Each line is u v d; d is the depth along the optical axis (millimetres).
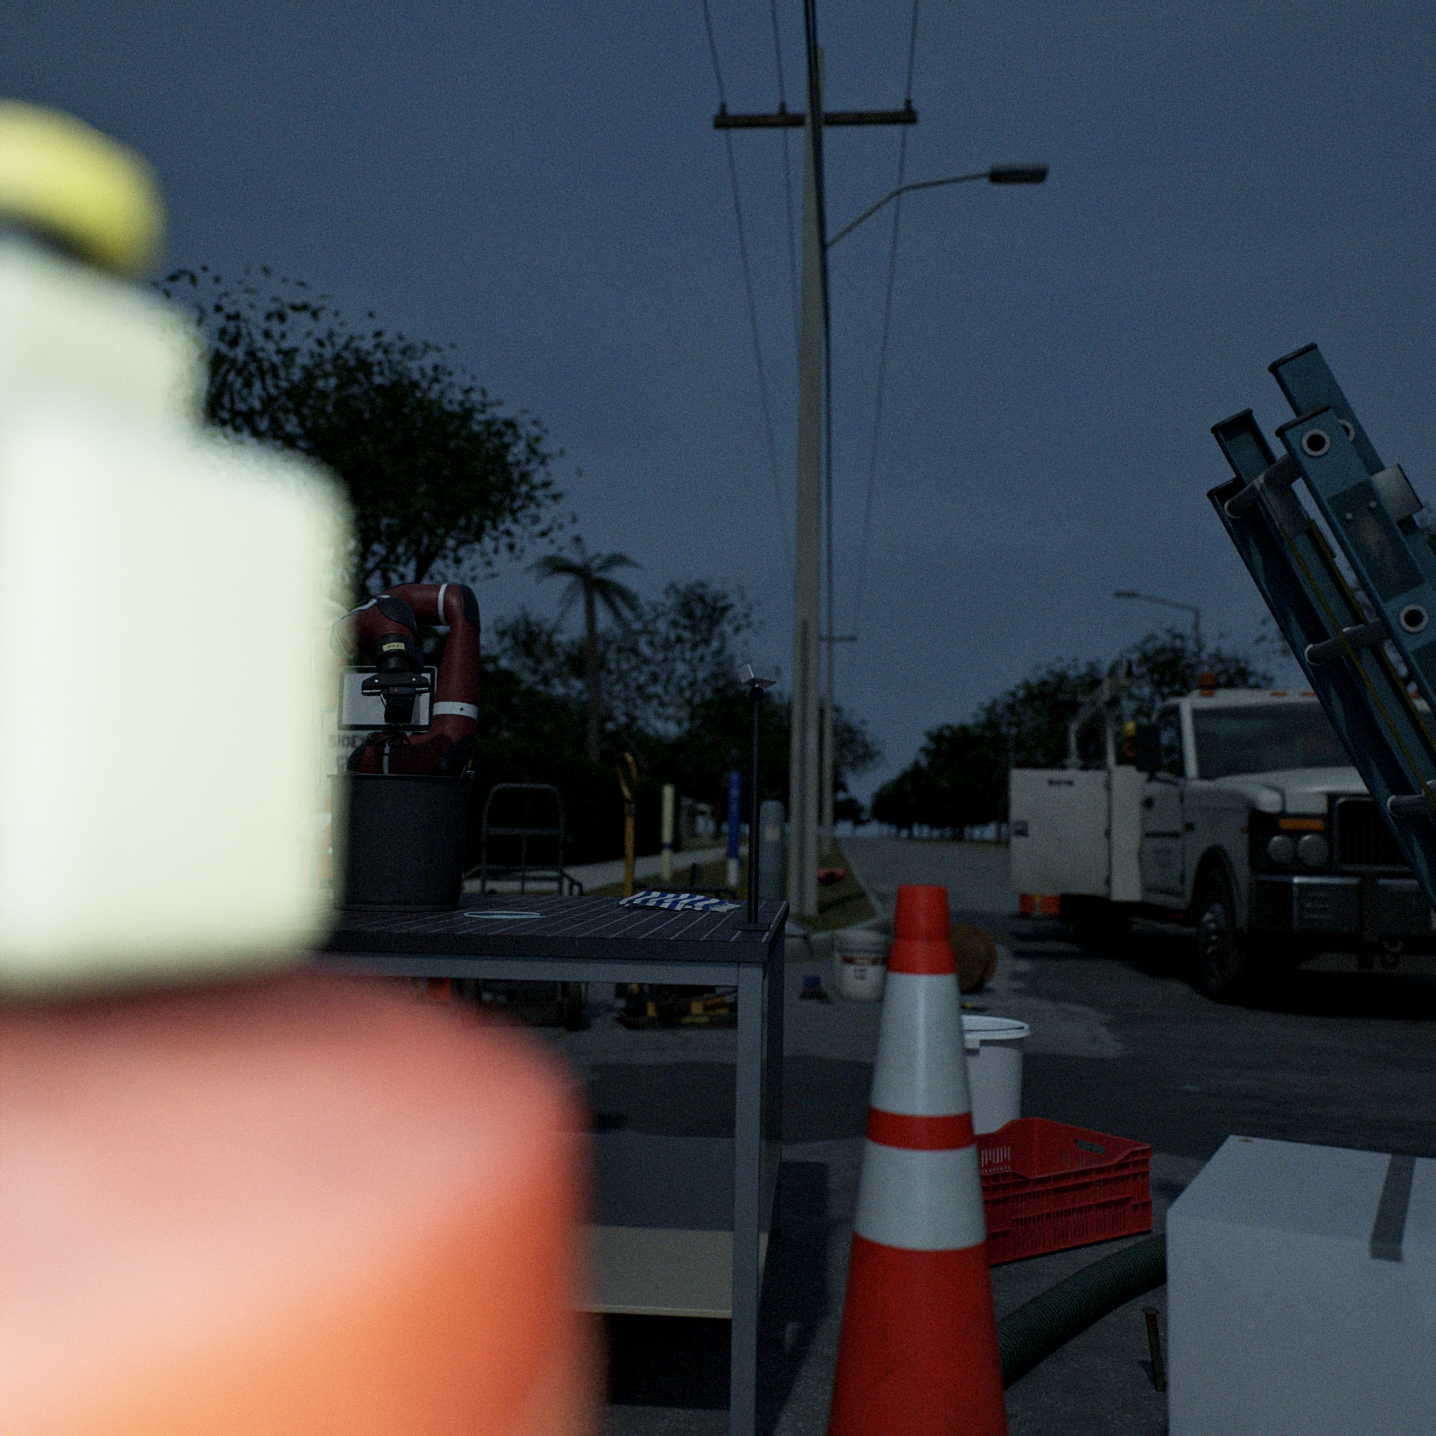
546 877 6804
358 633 2982
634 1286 2245
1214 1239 1668
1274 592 2524
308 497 283
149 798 245
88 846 234
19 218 288
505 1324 227
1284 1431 1614
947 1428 1471
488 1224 223
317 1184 199
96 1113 197
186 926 253
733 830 18702
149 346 295
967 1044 3884
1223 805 8283
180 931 252
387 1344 191
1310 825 7570
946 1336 1490
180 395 303
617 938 2155
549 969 2167
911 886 1592
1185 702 9736
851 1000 8036
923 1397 1476
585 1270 2321
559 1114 285
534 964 2170
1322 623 2462
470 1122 246
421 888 2702
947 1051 1553
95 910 235
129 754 242
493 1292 223
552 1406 253
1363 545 2101
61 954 232
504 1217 229
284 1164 201
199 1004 290
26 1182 173
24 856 226
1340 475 2113
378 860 2681
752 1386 2090
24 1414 144
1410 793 2445
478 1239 218
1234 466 2507
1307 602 2481
